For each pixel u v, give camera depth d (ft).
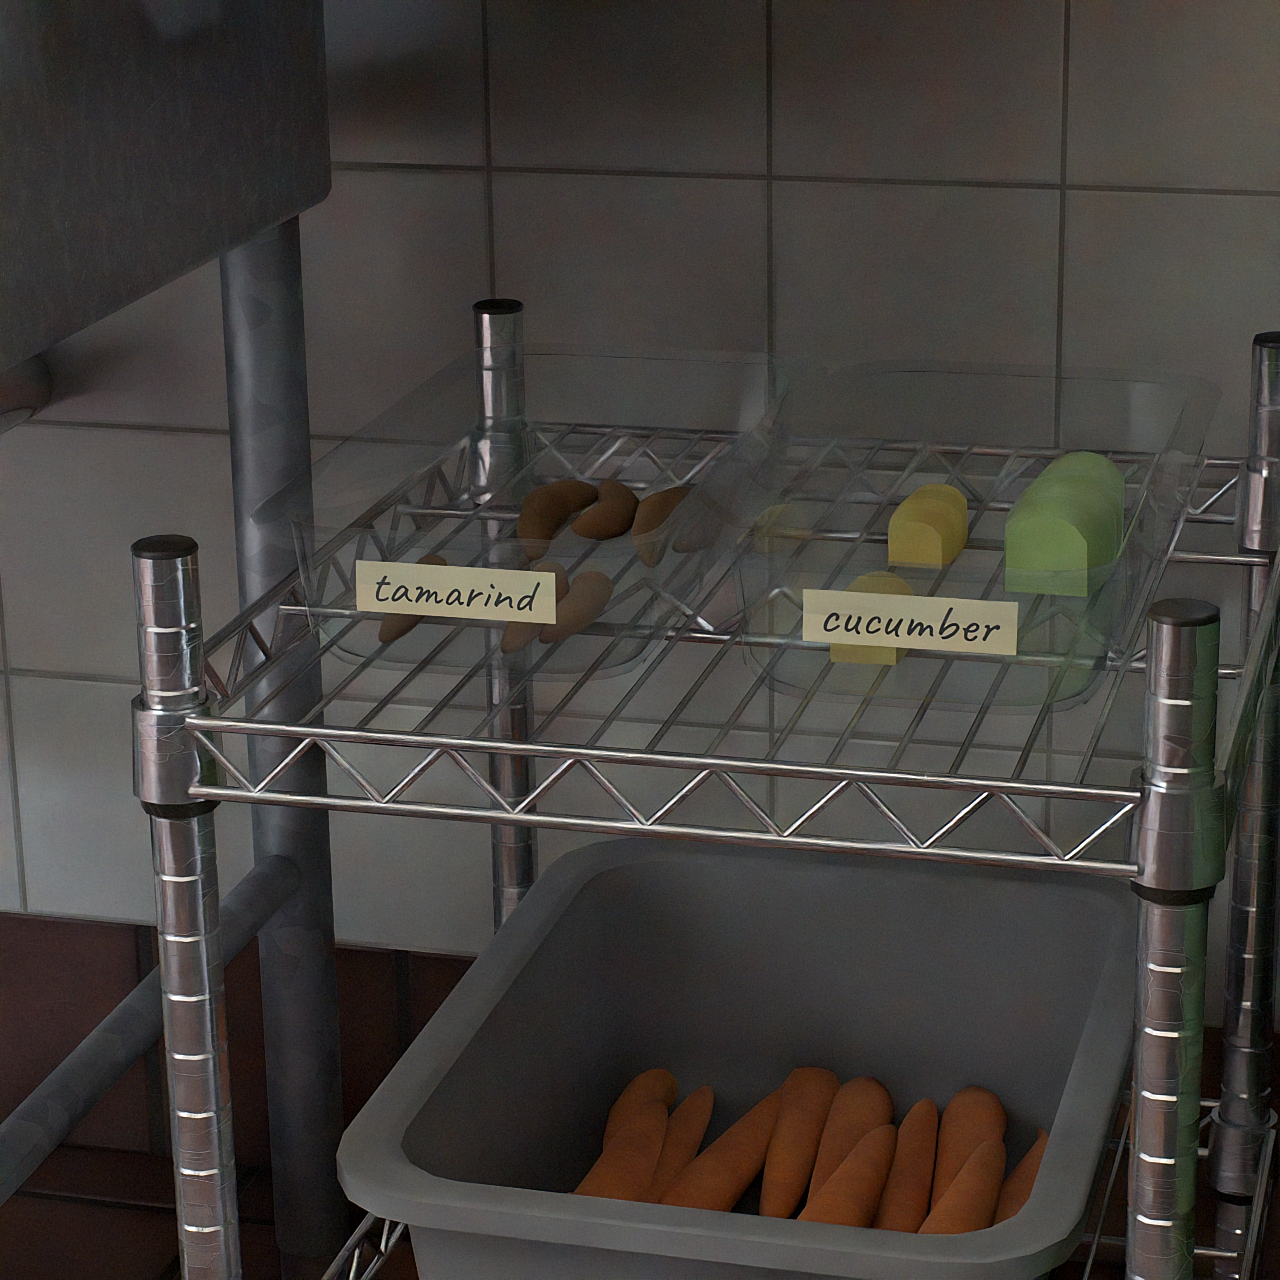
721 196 5.577
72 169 4.367
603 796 5.986
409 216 5.735
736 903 5.415
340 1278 5.911
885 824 5.858
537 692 5.956
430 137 5.680
